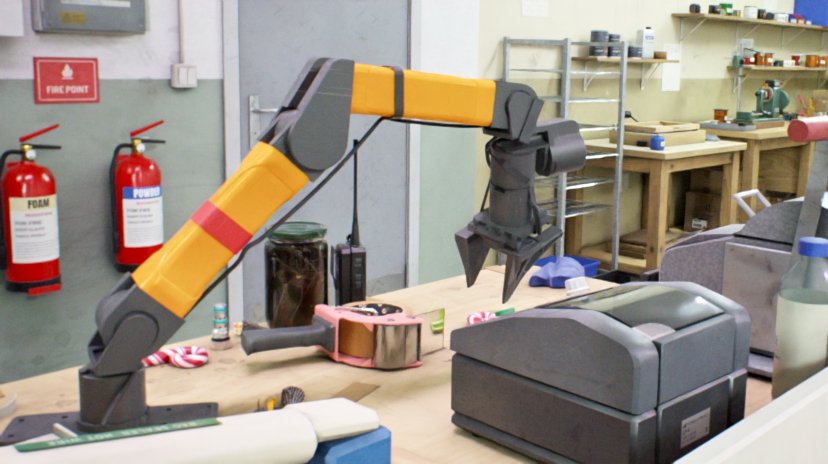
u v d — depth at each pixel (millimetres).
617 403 821
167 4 3184
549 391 878
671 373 845
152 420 957
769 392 1128
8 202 2746
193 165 3332
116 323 910
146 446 577
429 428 986
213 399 1045
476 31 4396
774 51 6937
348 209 3919
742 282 1206
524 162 1133
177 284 939
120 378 921
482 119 1092
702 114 6195
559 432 872
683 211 6152
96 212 3078
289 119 991
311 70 1025
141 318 914
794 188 6193
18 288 2779
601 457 840
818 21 6979
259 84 3508
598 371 833
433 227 4328
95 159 3054
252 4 3444
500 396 922
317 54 3700
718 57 6274
